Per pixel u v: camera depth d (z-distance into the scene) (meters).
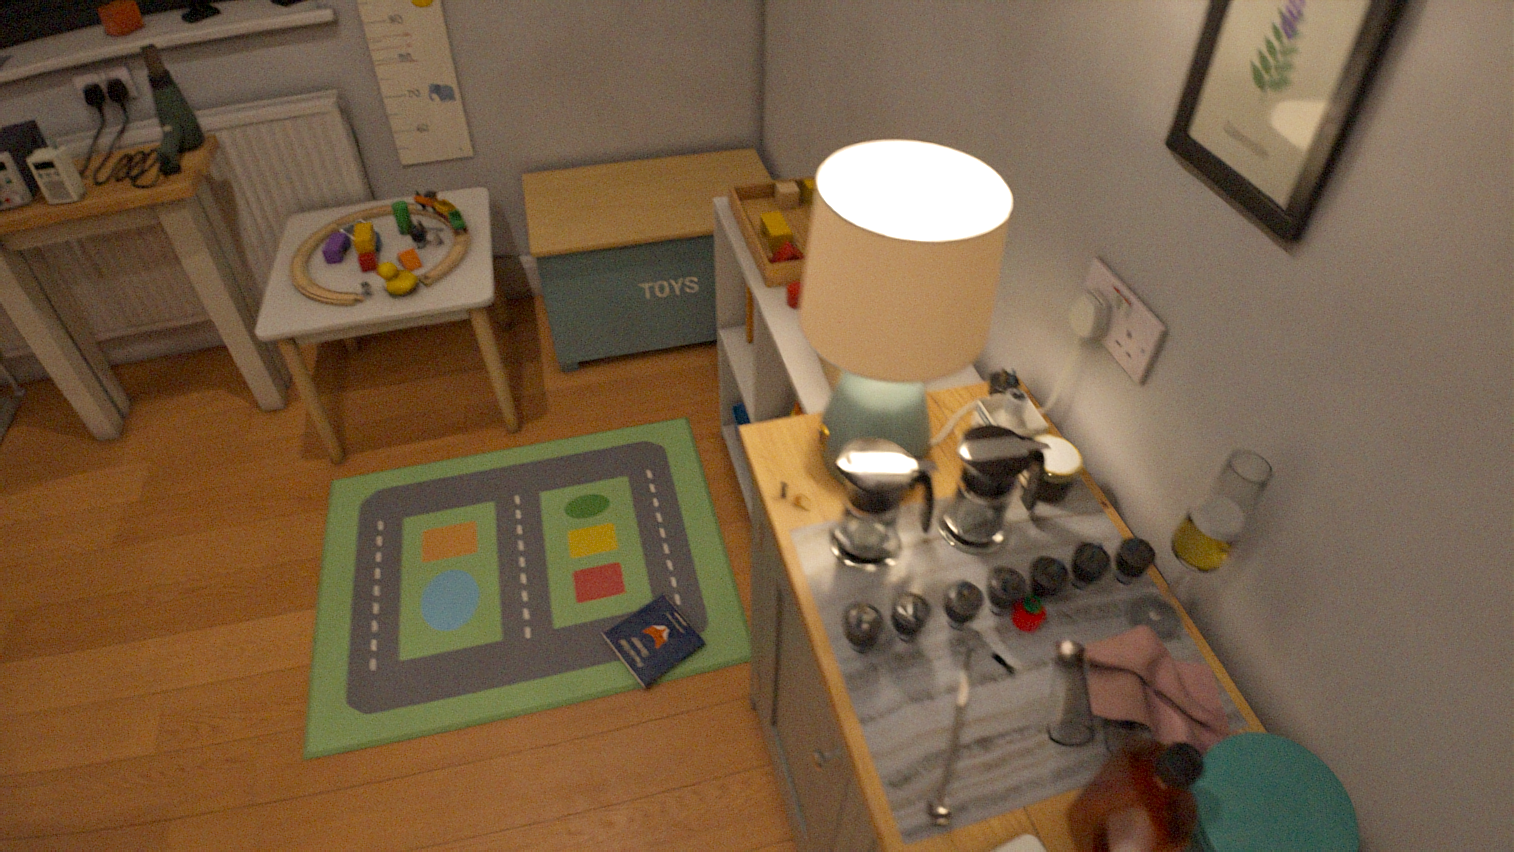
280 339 1.801
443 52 2.053
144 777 1.478
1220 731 0.802
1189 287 0.857
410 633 1.741
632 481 2.069
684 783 1.542
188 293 2.187
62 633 1.689
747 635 1.767
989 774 0.782
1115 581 0.947
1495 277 0.534
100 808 1.422
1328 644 0.744
